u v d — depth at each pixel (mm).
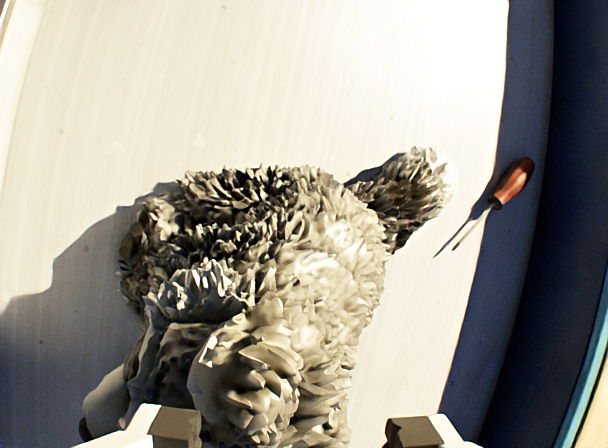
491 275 462
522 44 452
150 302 173
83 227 284
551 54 480
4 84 189
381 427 420
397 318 408
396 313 407
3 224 259
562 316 443
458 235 431
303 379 156
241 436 123
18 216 263
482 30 420
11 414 269
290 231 235
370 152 374
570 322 432
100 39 272
